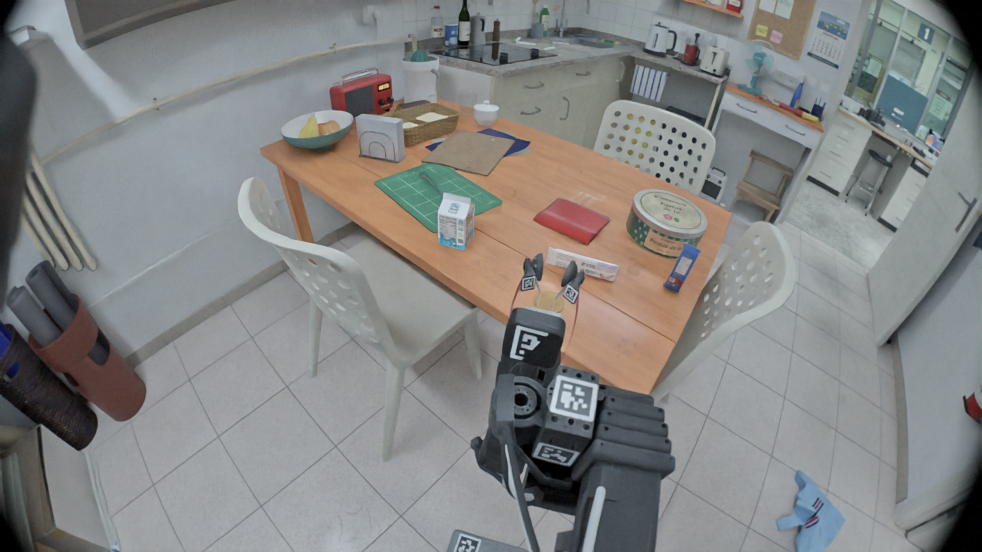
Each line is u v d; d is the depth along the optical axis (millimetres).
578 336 651
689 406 1329
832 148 2811
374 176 1034
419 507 1042
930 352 1107
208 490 973
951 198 1090
